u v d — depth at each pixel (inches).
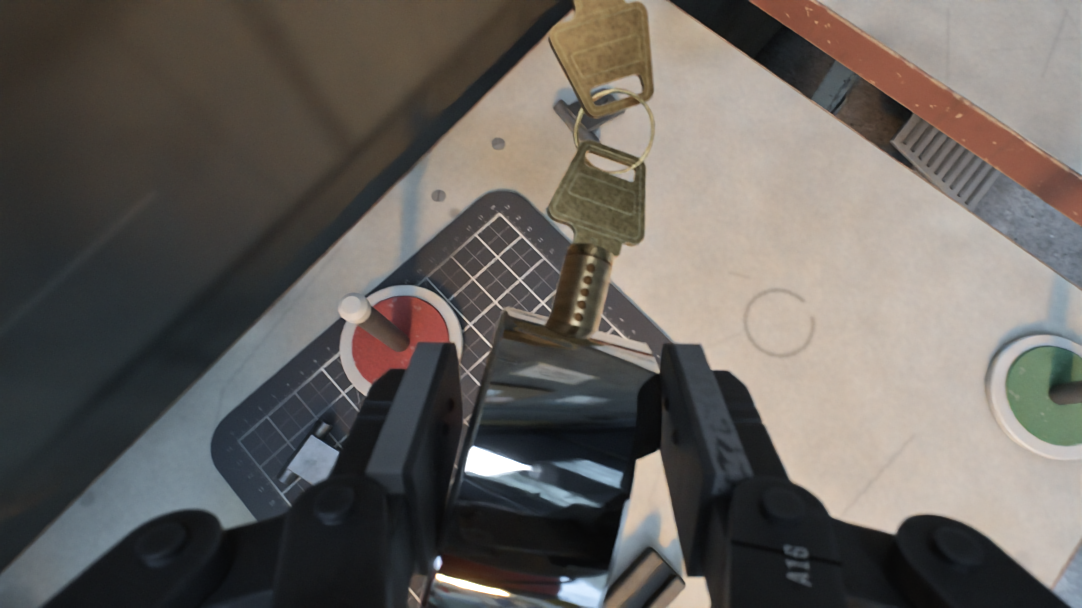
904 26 19.60
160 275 14.99
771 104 18.96
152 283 14.96
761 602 2.45
